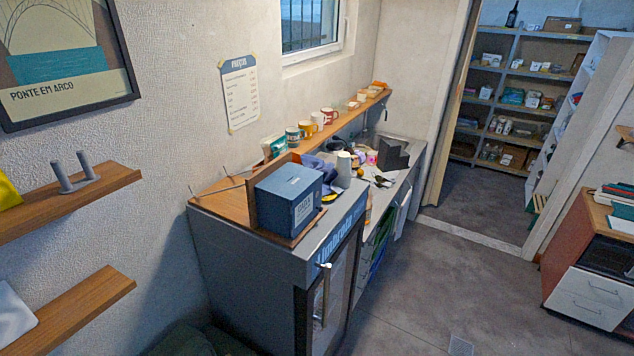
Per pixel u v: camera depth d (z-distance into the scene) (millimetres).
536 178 3752
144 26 893
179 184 1173
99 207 930
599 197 2040
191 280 1392
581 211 2124
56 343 785
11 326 773
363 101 2282
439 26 2271
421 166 2836
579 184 2287
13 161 722
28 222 657
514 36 3610
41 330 808
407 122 2726
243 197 1226
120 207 990
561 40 3421
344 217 1186
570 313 2159
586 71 2878
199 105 1148
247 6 1213
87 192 748
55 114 753
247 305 1324
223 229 1134
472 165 4141
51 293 881
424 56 2414
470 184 3818
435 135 2655
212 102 1198
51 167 792
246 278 1218
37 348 769
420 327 2160
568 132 2888
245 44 1263
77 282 938
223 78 1207
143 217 1075
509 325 2197
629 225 1854
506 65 3448
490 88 3771
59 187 782
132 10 852
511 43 3654
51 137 773
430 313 2257
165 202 1140
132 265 1093
